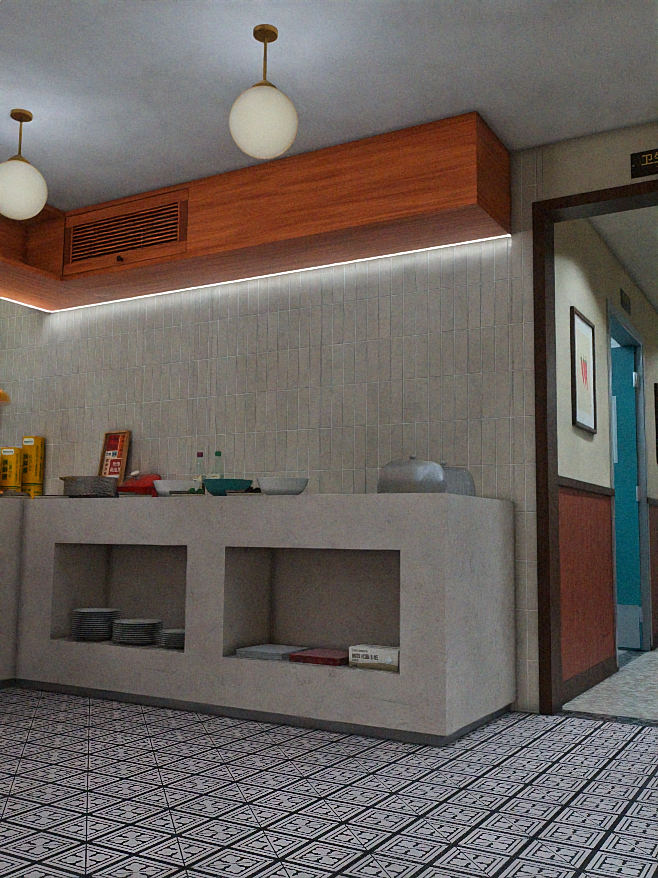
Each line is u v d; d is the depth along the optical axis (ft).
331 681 10.761
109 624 13.249
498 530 11.857
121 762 9.206
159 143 12.942
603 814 7.670
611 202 12.333
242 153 13.246
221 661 11.622
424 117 12.037
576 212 12.727
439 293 13.451
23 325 18.200
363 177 12.626
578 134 12.487
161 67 10.832
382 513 10.644
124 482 15.701
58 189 14.726
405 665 10.289
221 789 8.276
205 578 11.896
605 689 14.041
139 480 15.507
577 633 13.737
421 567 10.313
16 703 12.299
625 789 8.444
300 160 13.223
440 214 12.112
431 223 12.464
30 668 13.404
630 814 7.679
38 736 10.330
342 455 14.030
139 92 11.452
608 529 16.011
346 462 13.973
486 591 11.337
